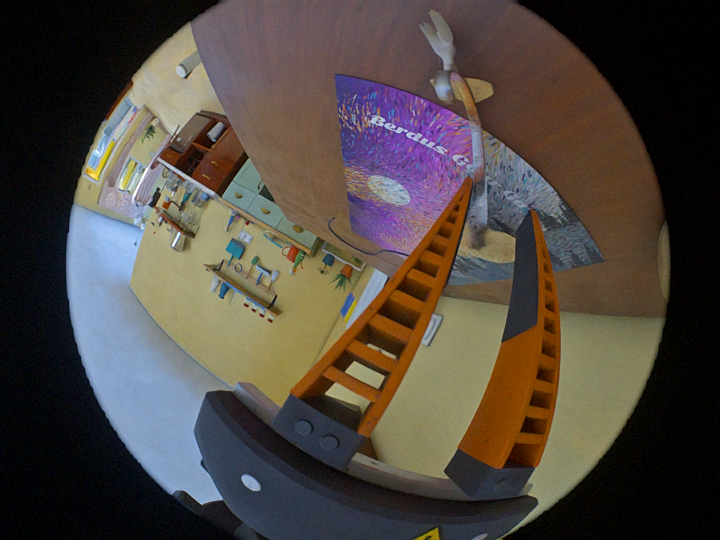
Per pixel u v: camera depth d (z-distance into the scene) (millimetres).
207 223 1733
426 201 159
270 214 1506
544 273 60
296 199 341
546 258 64
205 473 409
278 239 1907
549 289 57
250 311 1810
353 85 76
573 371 120
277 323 1863
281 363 1841
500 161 79
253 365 1771
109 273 951
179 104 1166
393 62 55
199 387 1275
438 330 472
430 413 317
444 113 72
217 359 1674
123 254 1556
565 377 127
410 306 54
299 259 1630
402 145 111
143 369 755
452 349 385
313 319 1940
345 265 1916
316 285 1964
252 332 1799
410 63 52
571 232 79
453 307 465
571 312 165
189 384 1189
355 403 630
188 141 1283
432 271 66
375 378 621
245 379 1732
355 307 1045
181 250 1559
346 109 97
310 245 1563
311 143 151
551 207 78
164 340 1376
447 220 76
